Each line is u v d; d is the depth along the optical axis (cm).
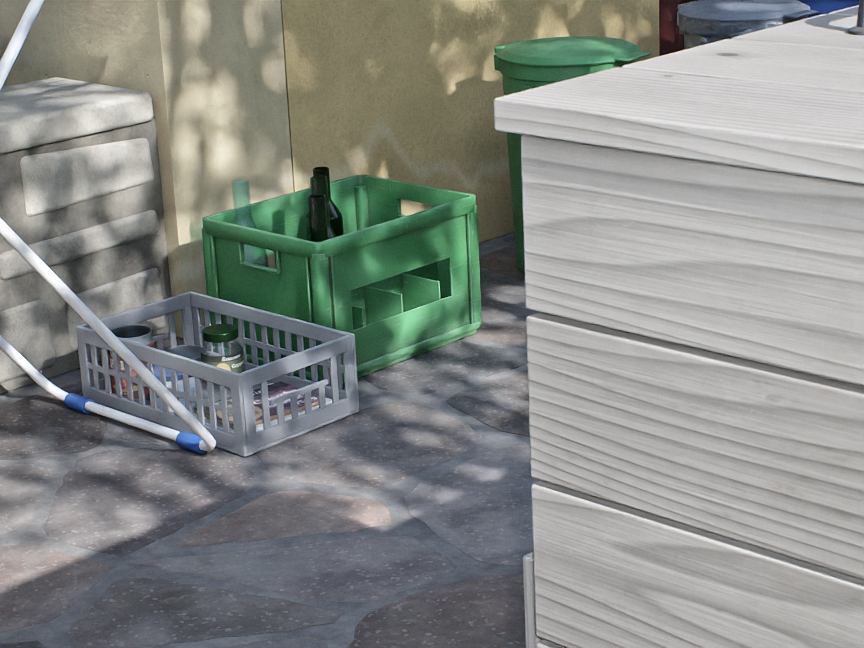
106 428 294.8
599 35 405.2
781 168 88.5
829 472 91.8
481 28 377.3
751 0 393.9
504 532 250.1
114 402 300.1
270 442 283.1
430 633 223.3
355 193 342.0
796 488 93.5
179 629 227.3
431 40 367.4
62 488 271.7
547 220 100.5
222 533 253.8
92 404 299.1
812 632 95.1
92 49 333.1
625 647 104.5
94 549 250.9
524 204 101.3
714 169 92.0
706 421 96.4
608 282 98.6
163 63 320.4
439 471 271.8
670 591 101.1
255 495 266.3
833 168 86.5
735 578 97.7
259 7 333.8
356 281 306.7
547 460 105.0
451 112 375.3
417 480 269.0
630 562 102.6
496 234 392.1
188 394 285.7
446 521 254.3
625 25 411.2
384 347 314.5
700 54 109.8
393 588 235.4
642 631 103.3
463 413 294.1
